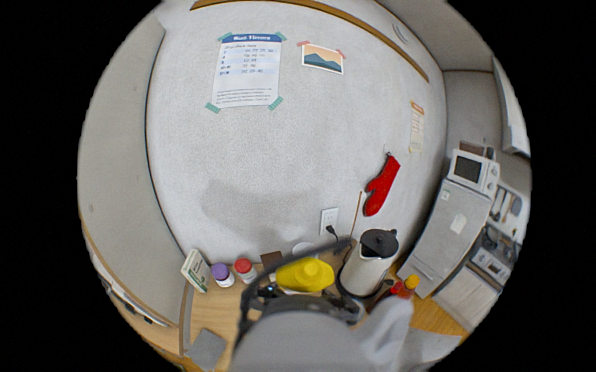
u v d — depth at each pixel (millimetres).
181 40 122
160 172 245
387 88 421
